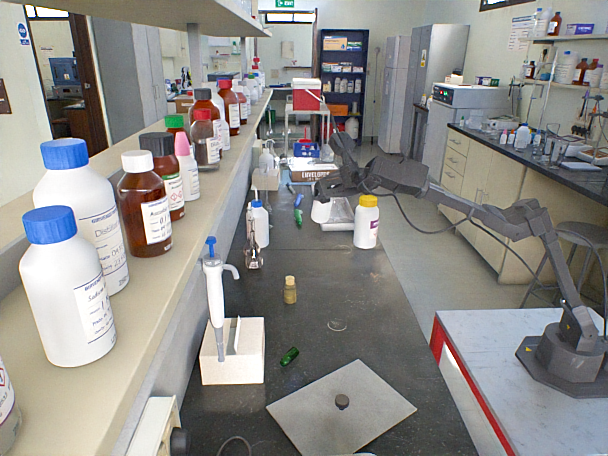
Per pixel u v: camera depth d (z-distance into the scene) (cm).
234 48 650.3
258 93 193.3
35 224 25.5
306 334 98.5
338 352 92.7
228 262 131.4
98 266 28.9
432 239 350.7
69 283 26.8
